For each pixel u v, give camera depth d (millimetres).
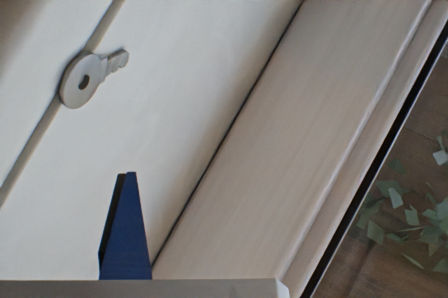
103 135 260
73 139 243
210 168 358
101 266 125
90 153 257
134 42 251
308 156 352
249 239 346
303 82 361
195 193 356
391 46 359
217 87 330
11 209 228
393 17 363
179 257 349
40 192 239
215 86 328
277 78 364
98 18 226
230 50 325
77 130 243
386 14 364
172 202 343
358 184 359
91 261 295
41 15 201
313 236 354
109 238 134
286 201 348
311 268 351
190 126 323
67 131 238
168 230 354
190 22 280
